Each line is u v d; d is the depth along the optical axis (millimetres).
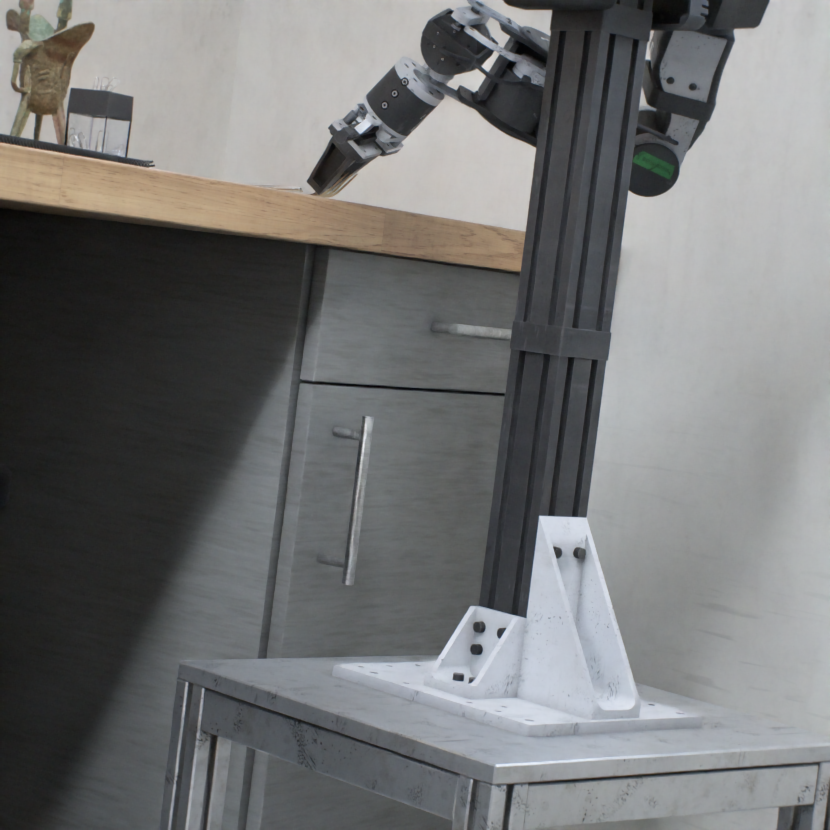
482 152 2879
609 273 2091
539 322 2082
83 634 2494
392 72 2258
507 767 1832
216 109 3082
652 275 2742
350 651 2454
